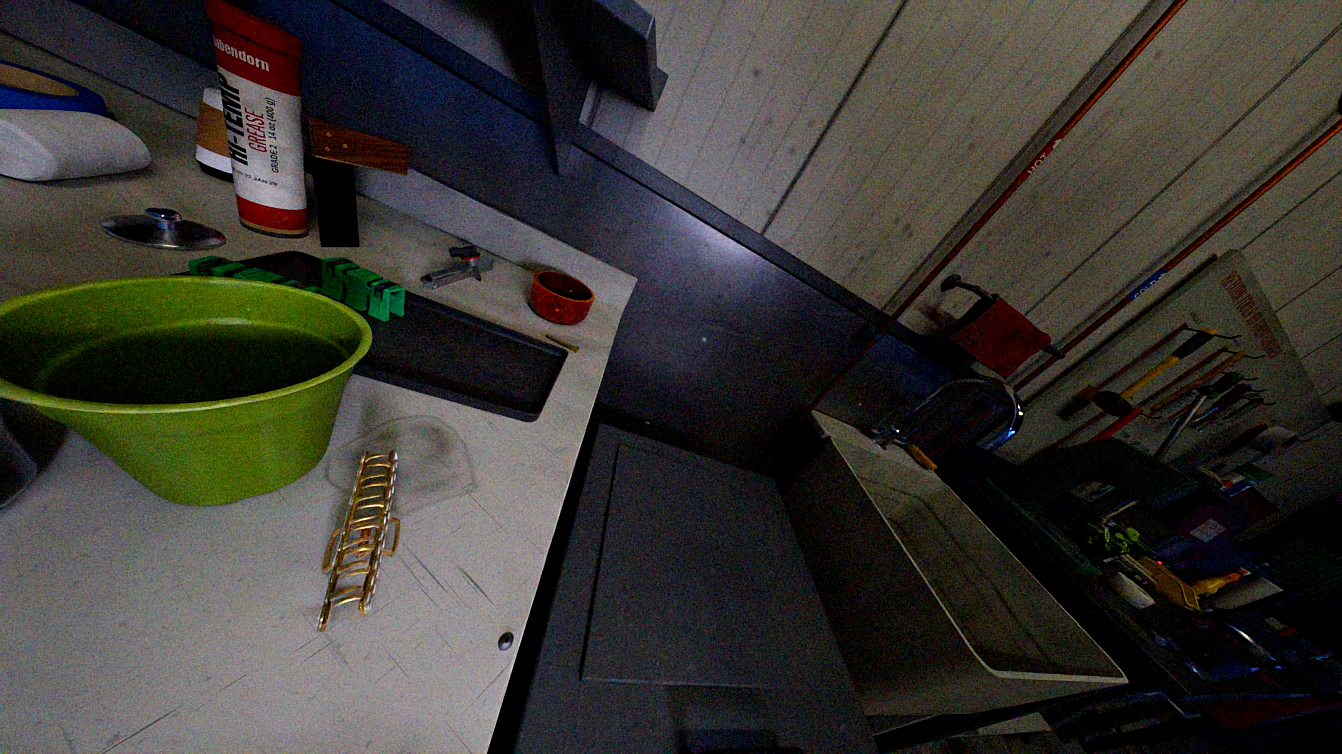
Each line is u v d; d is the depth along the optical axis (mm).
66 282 222
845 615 618
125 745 113
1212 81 574
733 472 781
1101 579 859
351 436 239
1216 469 1282
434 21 460
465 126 528
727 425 951
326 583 173
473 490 252
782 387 888
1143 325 833
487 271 553
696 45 498
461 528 227
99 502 155
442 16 458
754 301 741
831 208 644
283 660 146
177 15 432
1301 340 963
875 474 936
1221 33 536
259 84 295
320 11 444
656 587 458
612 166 578
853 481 708
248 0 431
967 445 1099
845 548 669
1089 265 761
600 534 489
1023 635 713
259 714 132
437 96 504
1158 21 502
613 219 623
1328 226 756
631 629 400
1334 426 1252
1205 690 612
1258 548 1941
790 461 1065
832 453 791
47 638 121
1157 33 505
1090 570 782
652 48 304
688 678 387
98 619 130
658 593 453
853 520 674
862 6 488
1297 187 696
